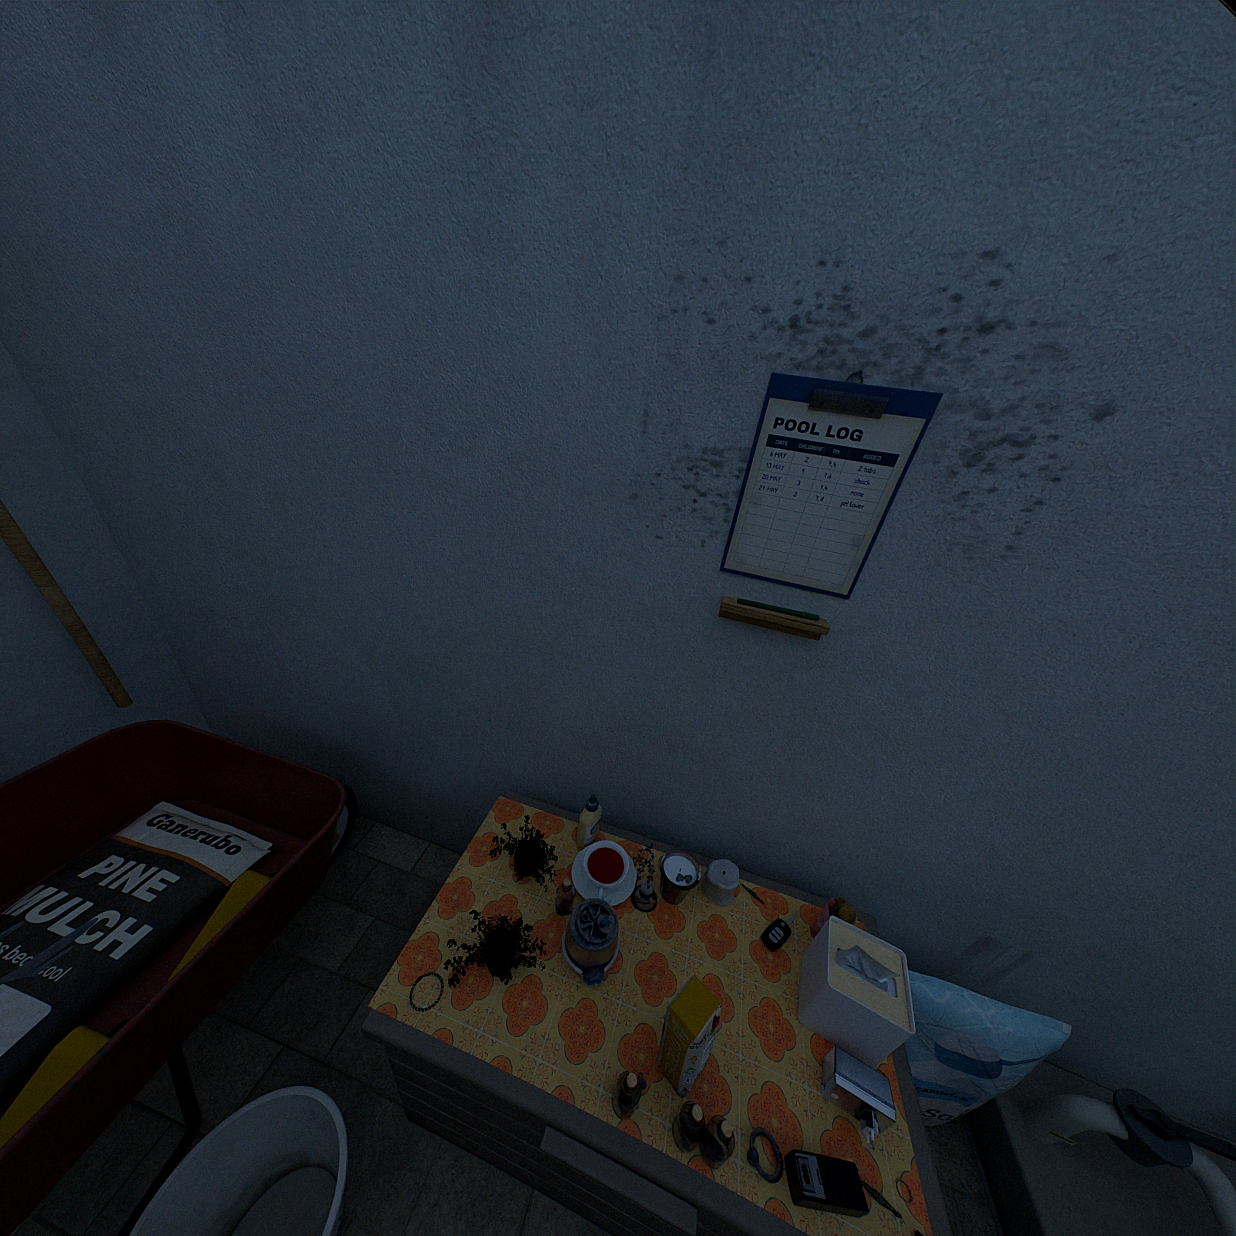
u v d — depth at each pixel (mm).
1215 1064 1065
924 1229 693
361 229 750
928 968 1197
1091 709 776
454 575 1033
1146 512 637
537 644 1059
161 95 752
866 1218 692
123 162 817
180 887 1028
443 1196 1009
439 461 907
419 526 996
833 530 751
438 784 1457
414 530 1005
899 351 625
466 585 1036
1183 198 514
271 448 1012
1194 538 638
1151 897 914
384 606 1145
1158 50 479
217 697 1591
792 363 665
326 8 643
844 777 987
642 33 565
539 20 586
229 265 844
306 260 799
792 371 669
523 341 756
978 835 959
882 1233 684
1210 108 486
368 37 643
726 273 639
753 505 769
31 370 1103
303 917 1405
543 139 632
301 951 1333
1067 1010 1121
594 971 840
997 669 787
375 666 1267
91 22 736
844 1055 783
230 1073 1129
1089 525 659
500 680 1150
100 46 747
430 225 718
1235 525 622
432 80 641
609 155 619
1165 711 748
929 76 520
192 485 1135
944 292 588
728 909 1022
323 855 1060
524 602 1012
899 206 566
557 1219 999
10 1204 679
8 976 883
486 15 598
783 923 994
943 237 568
